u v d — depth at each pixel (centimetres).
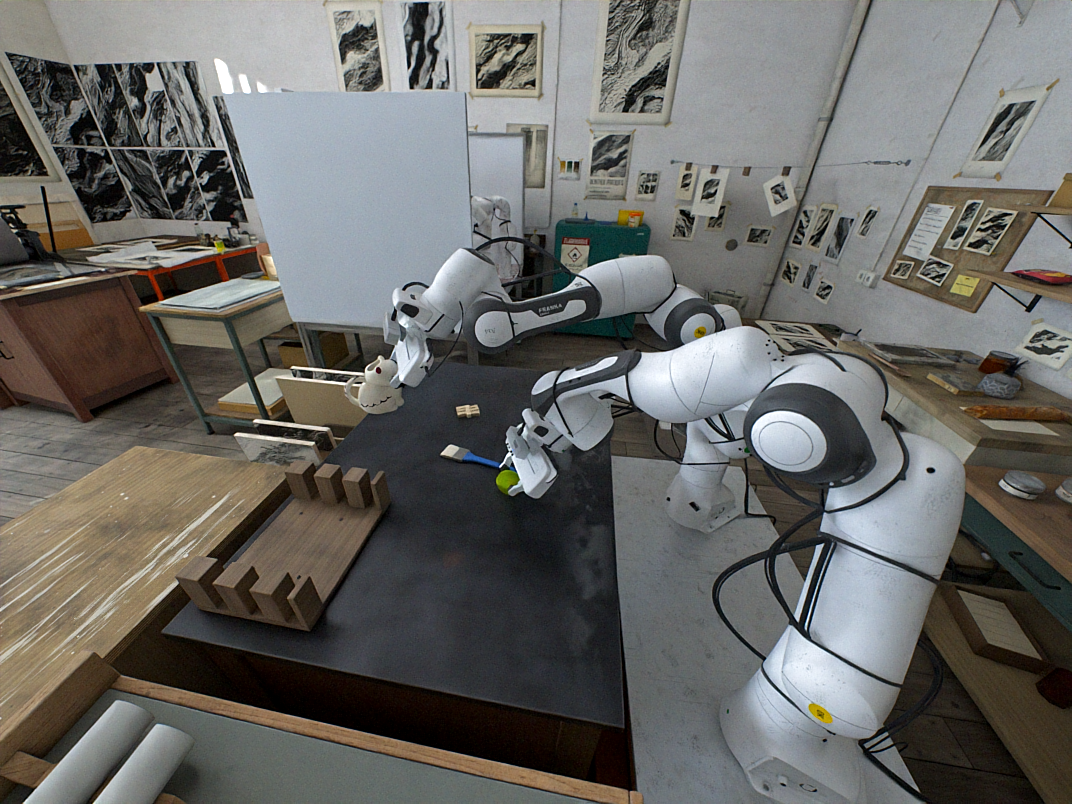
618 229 359.1
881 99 271.0
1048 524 105.2
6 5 353.4
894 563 38.8
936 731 125.3
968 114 204.3
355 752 49.9
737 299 379.3
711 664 77.5
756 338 45.8
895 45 261.9
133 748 49.4
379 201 183.2
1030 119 173.5
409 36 349.0
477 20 336.1
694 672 76.2
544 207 405.7
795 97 329.4
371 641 61.9
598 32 327.8
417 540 79.2
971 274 168.7
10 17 356.9
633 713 70.1
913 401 151.0
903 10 257.2
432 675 58.0
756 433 40.6
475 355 221.1
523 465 85.5
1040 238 165.7
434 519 84.1
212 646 61.4
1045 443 122.0
